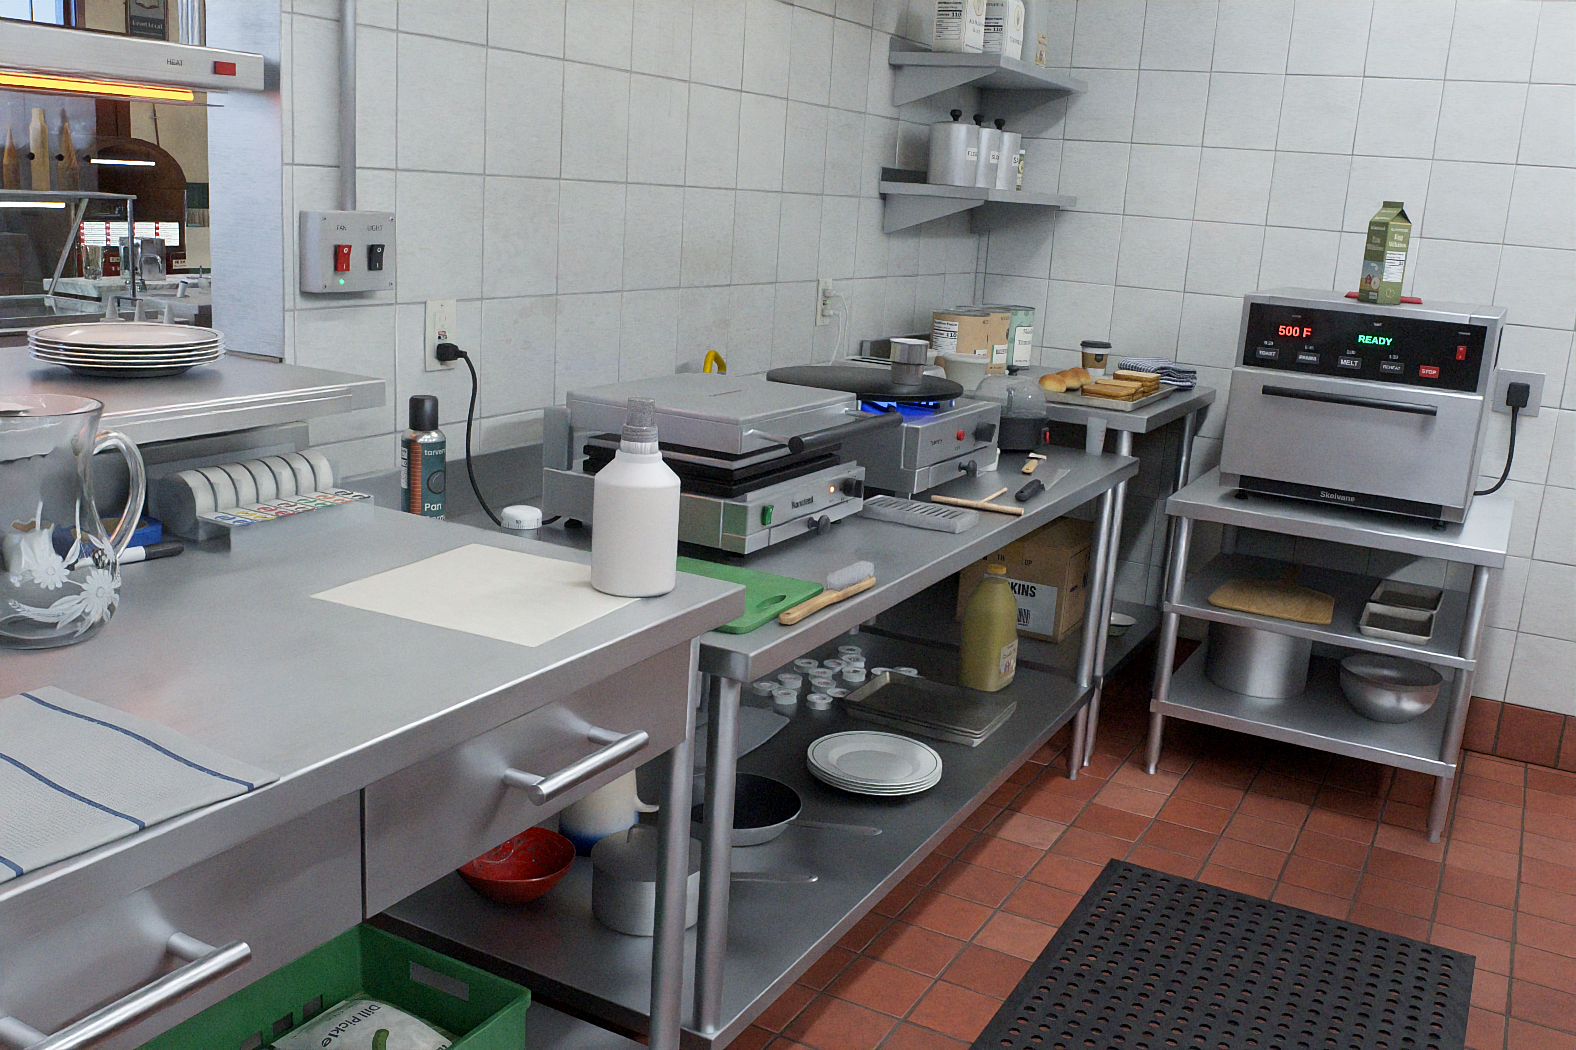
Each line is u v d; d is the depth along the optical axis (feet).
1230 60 12.716
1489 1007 8.530
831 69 10.844
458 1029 5.963
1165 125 13.089
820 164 10.940
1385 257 10.702
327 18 6.481
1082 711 11.420
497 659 4.601
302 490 6.195
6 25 5.135
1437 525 10.729
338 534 5.991
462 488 7.711
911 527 8.192
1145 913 9.460
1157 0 12.920
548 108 7.977
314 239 6.503
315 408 5.894
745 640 5.963
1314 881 10.061
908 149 12.316
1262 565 12.906
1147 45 13.035
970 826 10.601
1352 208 12.457
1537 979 8.889
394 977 6.095
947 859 10.048
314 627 4.787
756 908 7.525
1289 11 12.408
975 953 8.804
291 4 6.291
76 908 3.113
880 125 11.753
